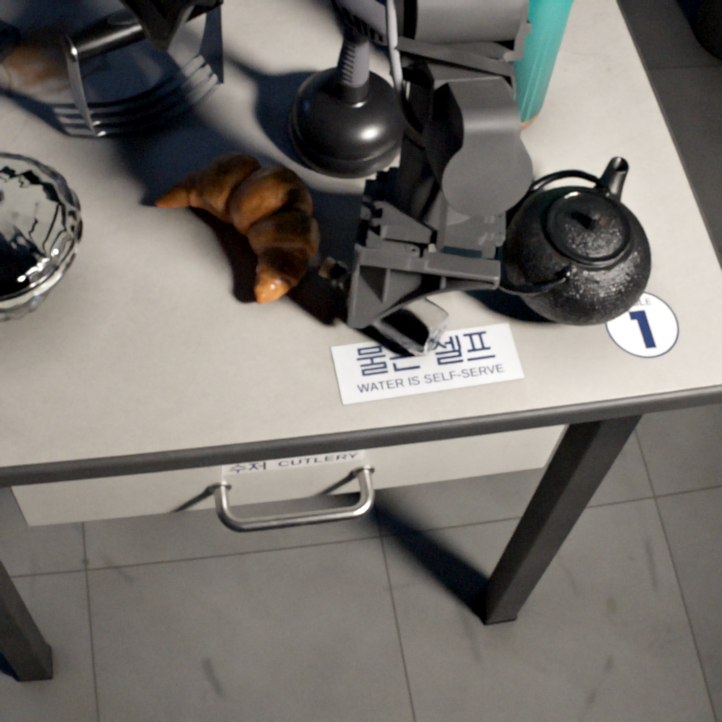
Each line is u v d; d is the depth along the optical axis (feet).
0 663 4.796
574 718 4.888
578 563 5.282
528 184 2.367
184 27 3.445
